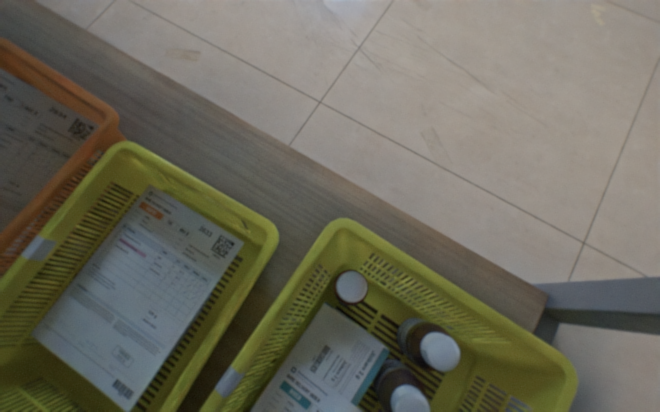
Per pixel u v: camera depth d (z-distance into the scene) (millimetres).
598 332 549
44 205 348
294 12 758
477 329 317
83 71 506
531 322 390
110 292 360
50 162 418
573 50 713
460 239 599
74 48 519
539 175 632
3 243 332
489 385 372
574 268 580
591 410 517
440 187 628
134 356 340
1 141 387
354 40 732
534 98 681
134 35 747
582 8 745
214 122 476
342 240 334
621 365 535
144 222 382
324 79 704
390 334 386
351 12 755
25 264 324
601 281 333
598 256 585
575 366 535
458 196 623
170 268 366
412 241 420
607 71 696
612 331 549
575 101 677
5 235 332
